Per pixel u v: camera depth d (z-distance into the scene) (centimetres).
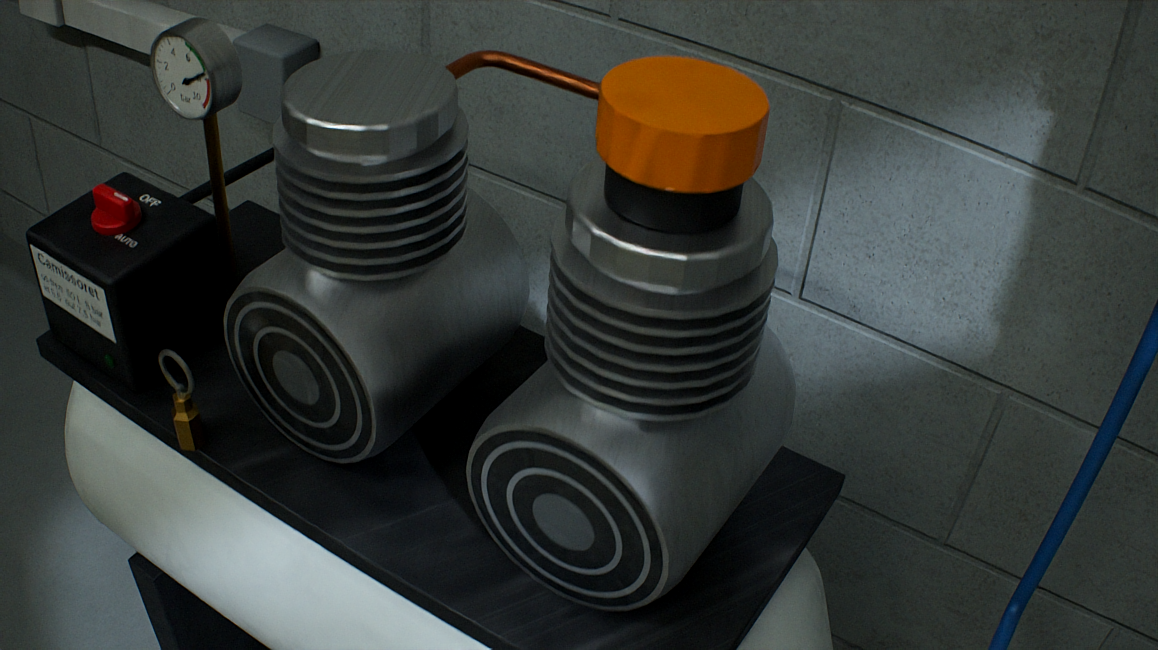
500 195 109.5
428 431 81.5
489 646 69.2
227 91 80.7
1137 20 66.4
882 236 88.0
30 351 173.7
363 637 78.8
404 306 71.6
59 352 85.5
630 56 92.4
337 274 69.6
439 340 73.6
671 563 62.2
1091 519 89.6
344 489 76.6
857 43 80.2
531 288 114.0
